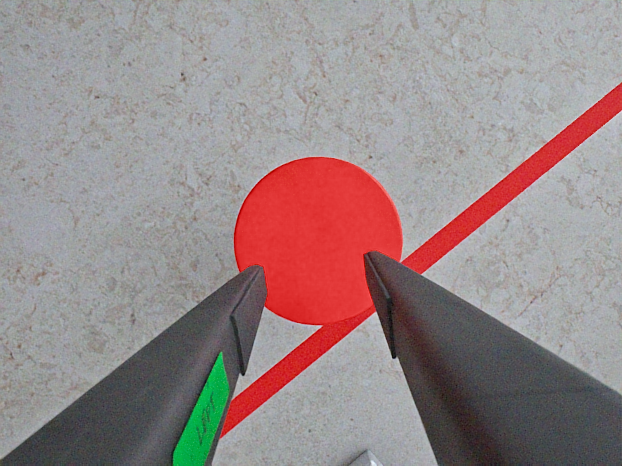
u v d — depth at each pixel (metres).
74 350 0.254
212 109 0.253
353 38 0.256
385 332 0.097
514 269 0.271
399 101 0.260
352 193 0.165
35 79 0.245
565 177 0.270
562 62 0.266
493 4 0.261
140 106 0.250
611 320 0.277
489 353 0.057
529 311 0.273
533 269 0.271
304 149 0.258
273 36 0.253
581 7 0.265
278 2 0.252
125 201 0.252
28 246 0.250
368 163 0.261
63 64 0.246
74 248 0.251
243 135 0.255
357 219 0.165
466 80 0.262
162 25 0.248
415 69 0.260
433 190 0.264
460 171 0.265
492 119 0.265
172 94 0.251
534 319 0.273
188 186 0.254
